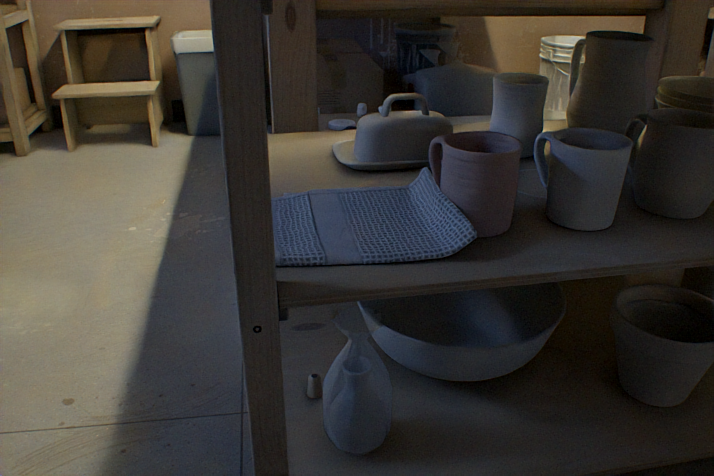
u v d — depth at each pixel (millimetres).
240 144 523
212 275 1648
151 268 1681
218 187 2208
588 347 1028
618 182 706
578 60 1023
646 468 806
